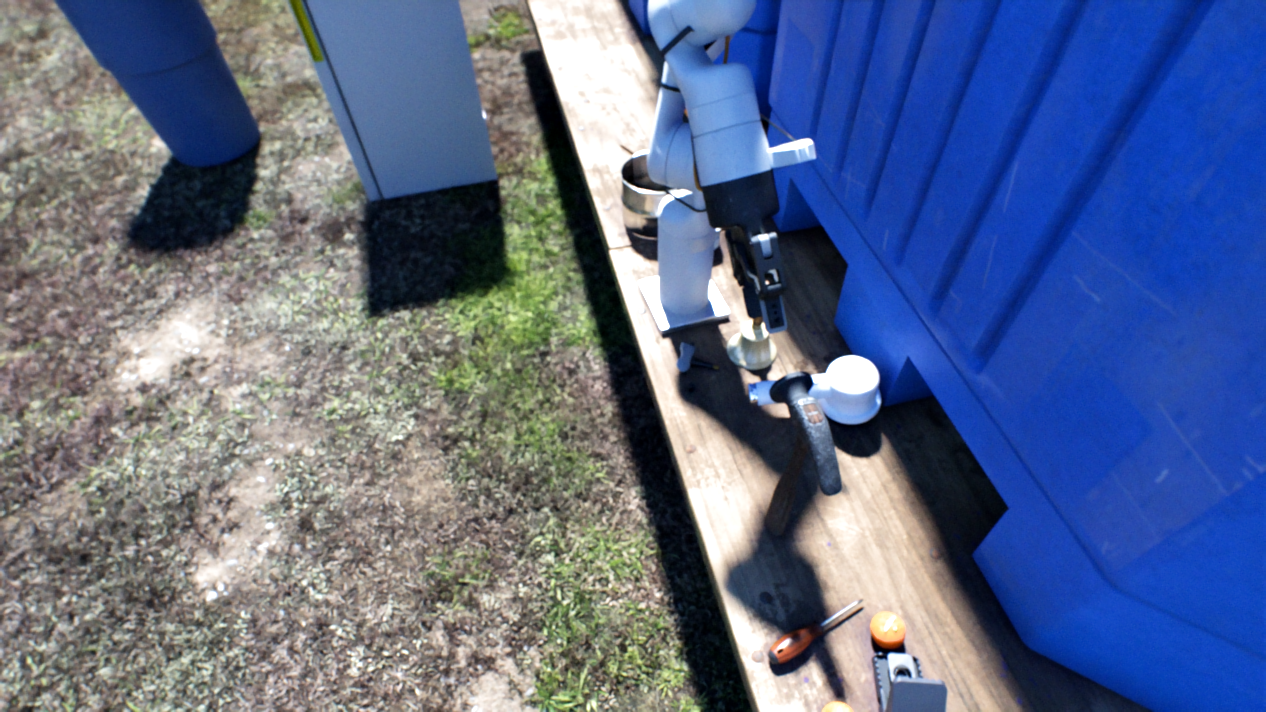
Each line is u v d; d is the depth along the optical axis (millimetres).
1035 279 651
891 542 890
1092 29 521
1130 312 540
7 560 1499
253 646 1365
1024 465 719
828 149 991
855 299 1021
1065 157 571
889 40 785
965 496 931
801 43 1005
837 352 1102
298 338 1917
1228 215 449
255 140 2531
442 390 1784
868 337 1006
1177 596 580
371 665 1340
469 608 1414
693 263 1047
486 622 1388
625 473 1615
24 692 1317
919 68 741
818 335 1127
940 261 776
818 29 946
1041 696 768
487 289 2026
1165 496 543
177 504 1583
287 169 2444
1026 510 728
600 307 1973
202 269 2094
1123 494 585
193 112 2296
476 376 1809
